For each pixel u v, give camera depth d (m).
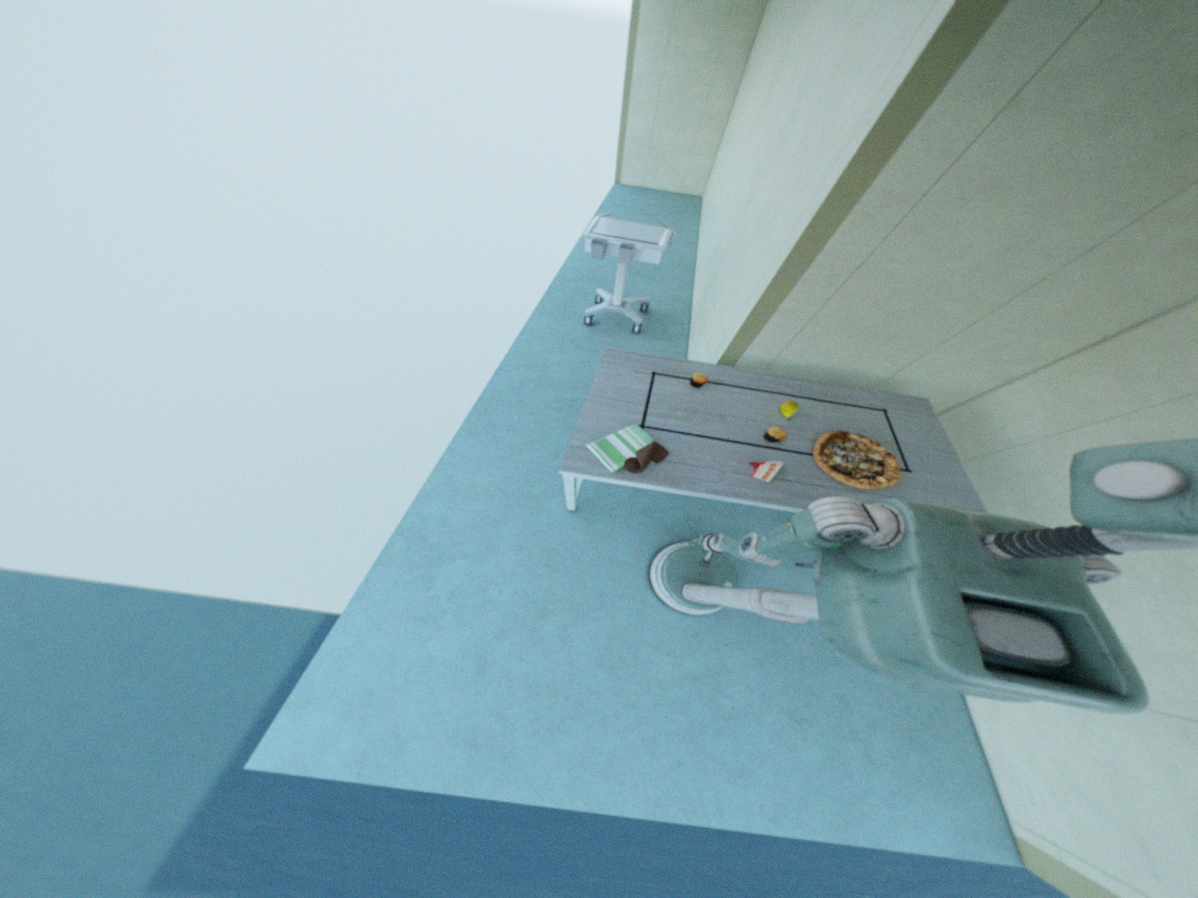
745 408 1.327
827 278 1.178
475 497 1.735
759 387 1.412
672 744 1.230
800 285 1.217
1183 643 0.947
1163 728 0.945
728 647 1.438
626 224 2.155
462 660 1.318
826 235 1.043
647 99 4.015
